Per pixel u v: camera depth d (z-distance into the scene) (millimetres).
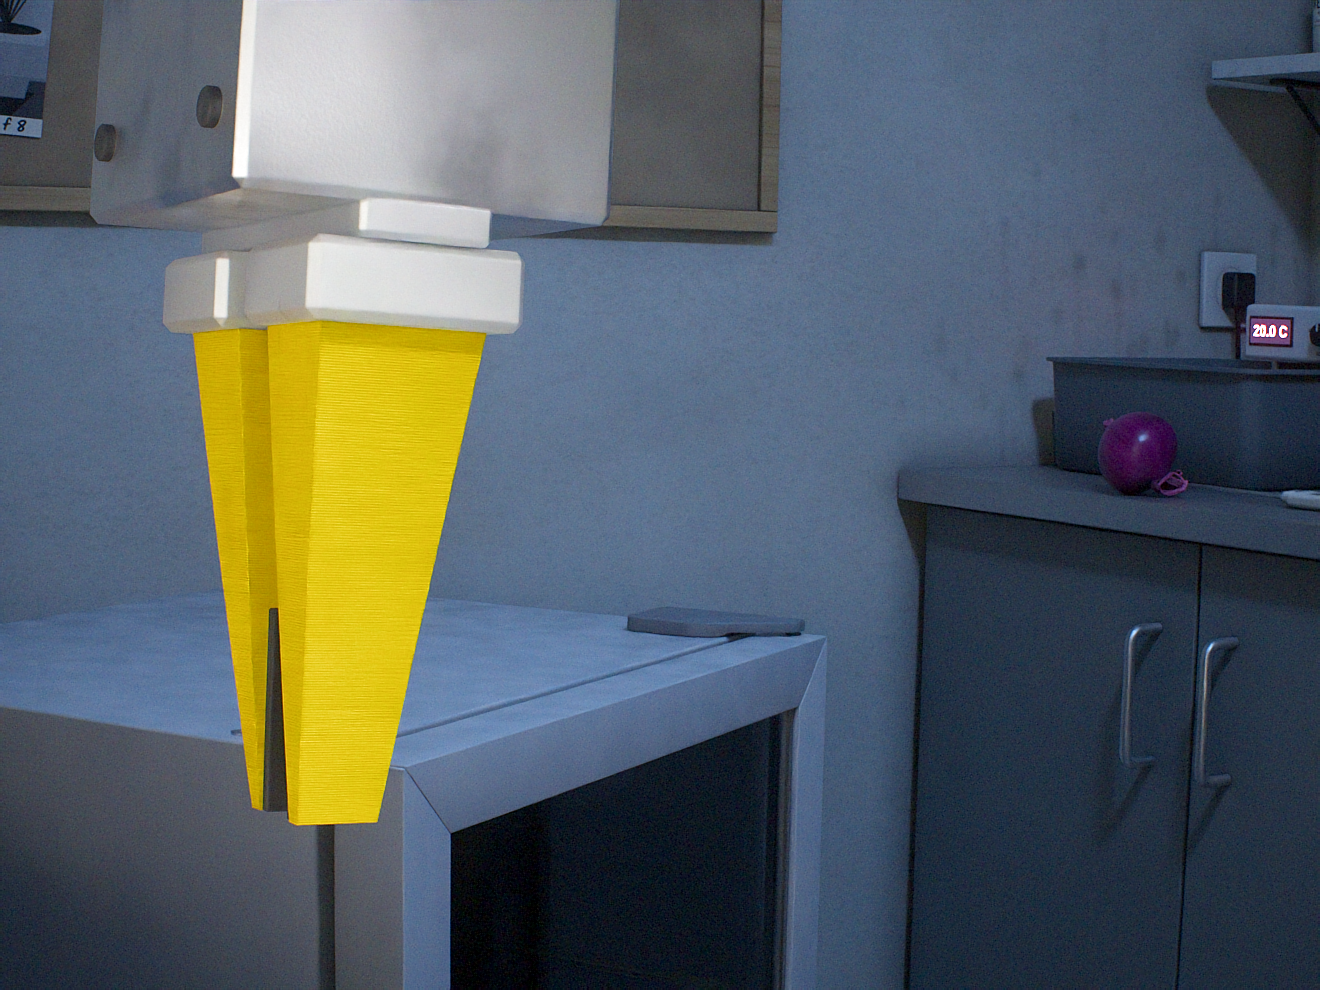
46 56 1768
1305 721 1839
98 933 1127
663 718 1257
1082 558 2070
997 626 2176
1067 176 2359
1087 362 2225
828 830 2265
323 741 338
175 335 1861
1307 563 1834
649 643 1407
